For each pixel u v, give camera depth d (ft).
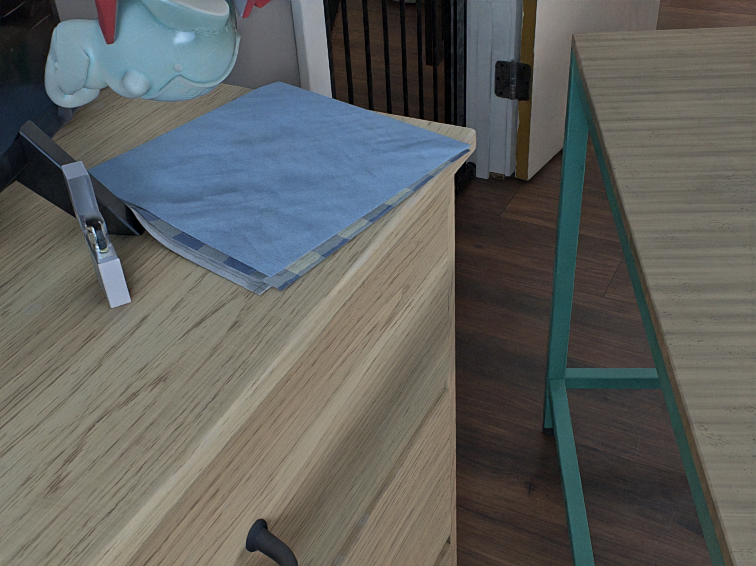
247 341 1.727
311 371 1.915
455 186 6.991
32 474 1.489
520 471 4.828
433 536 3.043
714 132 2.993
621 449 4.914
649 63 3.449
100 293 1.877
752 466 1.867
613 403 5.193
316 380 1.947
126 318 1.805
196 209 2.100
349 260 1.922
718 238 2.514
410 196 2.115
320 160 2.255
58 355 1.726
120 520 1.402
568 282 4.376
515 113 6.945
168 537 1.567
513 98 6.773
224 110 2.510
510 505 4.653
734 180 2.750
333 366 2.008
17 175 1.992
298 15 3.924
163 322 1.788
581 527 3.995
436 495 2.963
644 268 2.423
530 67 6.578
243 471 1.751
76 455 1.517
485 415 5.171
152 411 1.590
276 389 1.793
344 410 2.121
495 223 6.744
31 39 1.953
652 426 5.036
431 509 2.949
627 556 4.376
